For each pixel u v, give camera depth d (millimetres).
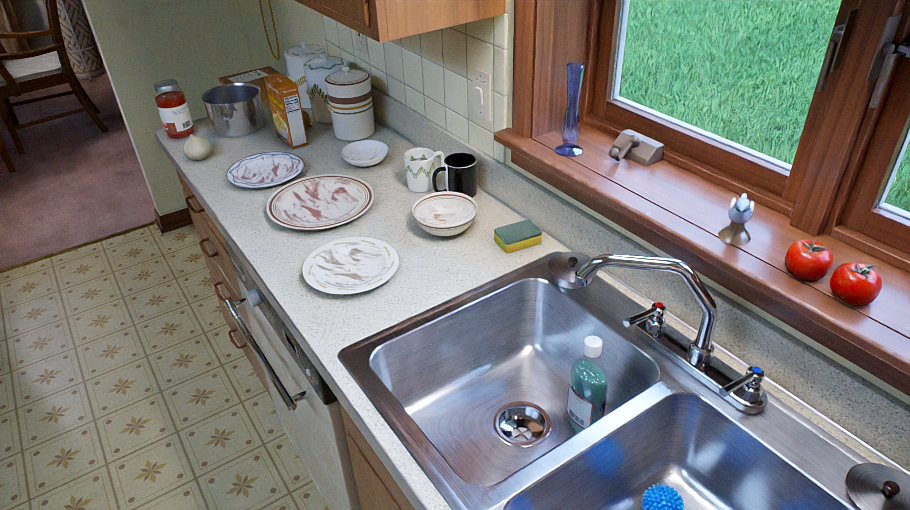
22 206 3544
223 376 2429
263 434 2198
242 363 2482
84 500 2012
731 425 1045
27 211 3497
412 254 1453
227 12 2970
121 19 2743
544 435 1251
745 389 1038
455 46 1577
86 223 3373
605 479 1082
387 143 1929
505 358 1418
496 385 1362
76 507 1992
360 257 1440
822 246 992
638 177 1294
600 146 1414
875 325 919
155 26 2829
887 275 1010
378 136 1972
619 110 1441
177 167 1893
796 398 1069
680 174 1298
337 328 1257
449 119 1724
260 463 2101
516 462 1204
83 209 3494
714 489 1118
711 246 1091
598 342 1135
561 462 984
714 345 1181
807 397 1052
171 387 2392
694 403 1092
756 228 1130
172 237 3233
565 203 1418
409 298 1325
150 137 3036
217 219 1607
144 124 2994
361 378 1141
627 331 1218
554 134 1472
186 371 2458
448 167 1597
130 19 2762
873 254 1050
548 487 984
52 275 3002
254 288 1536
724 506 1105
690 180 1277
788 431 1016
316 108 2043
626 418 1049
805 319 1011
